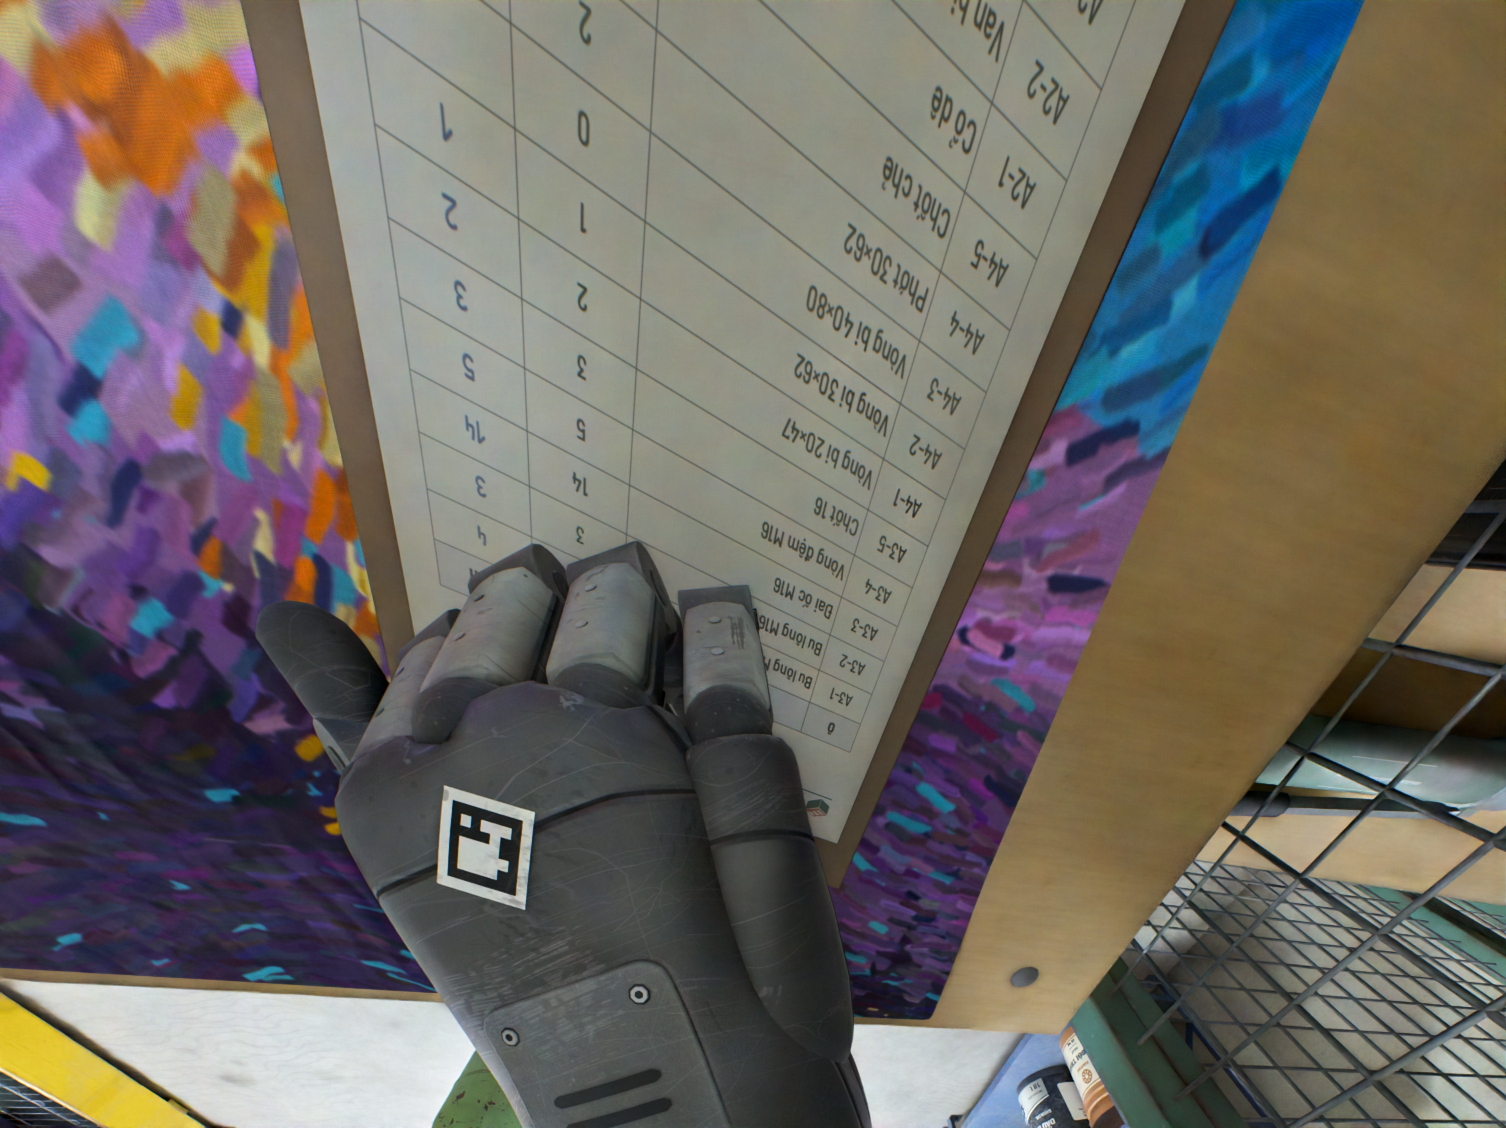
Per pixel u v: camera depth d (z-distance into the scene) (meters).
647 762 0.069
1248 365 0.126
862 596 0.148
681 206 0.099
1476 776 0.417
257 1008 1.315
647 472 0.125
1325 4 0.094
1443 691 0.418
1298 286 0.118
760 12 0.087
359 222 0.097
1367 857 0.543
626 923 0.071
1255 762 0.206
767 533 0.136
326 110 0.089
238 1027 1.358
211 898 0.201
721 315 0.109
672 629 0.101
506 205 0.097
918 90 0.093
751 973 0.080
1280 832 0.507
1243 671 0.179
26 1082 1.212
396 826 0.070
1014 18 0.089
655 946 0.072
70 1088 1.290
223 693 0.152
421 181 0.095
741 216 0.101
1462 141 0.106
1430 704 0.425
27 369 0.108
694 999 0.075
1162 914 1.409
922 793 0.200
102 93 0.088
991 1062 1.884
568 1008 0.073
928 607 0.151
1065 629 0.163
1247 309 0.120
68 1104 1.289
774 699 0.165
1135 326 0.119
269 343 0.108
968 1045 1.786
